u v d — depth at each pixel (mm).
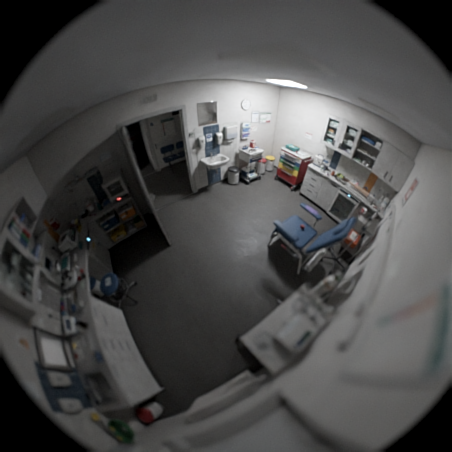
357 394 219
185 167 4592
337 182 2667
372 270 1218
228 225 3023
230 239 2808
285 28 181
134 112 1648
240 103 2684
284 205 3456
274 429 320
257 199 3560
